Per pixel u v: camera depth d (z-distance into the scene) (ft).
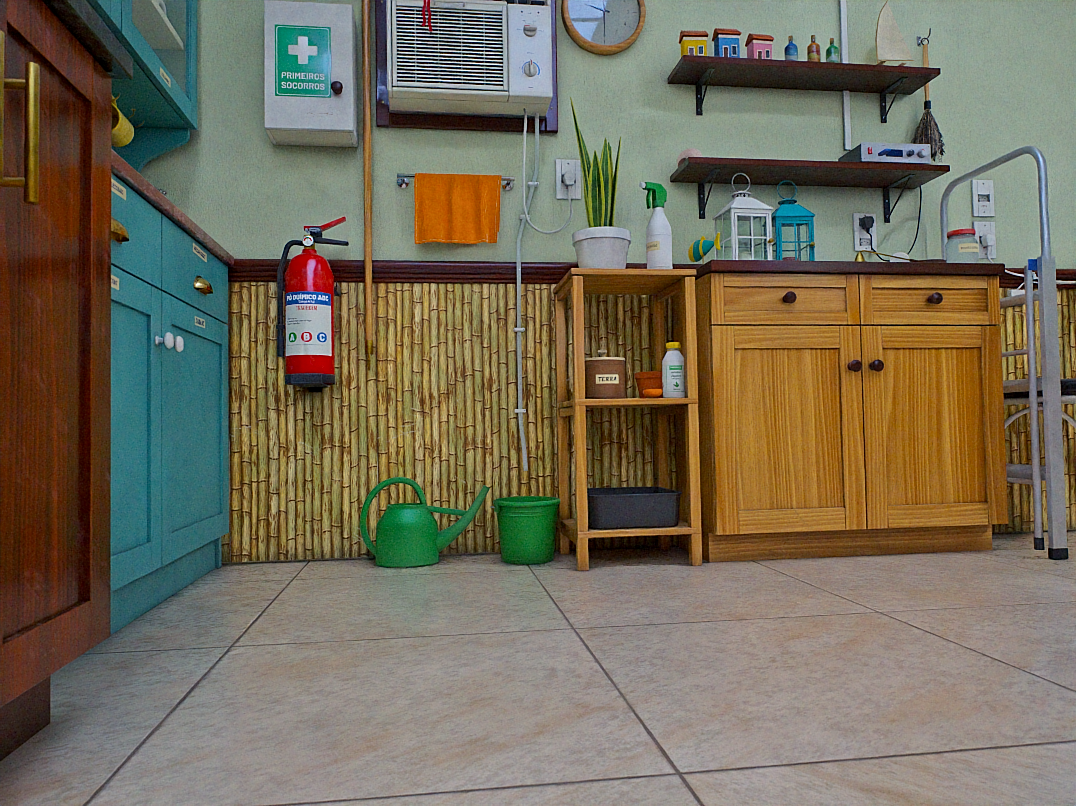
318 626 4.766
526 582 6.022
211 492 6.520
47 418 2.823
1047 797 2.440
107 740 3.033
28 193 2.411
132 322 4.826
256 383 7.187
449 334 7.445
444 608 5.191
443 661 4.001
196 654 4.202
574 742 2.940
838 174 7.650
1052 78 8.450
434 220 7.249
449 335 7.445
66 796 2.565
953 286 6.951
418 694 3.506
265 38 6.923
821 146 8.052
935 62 8.266
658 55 7.849
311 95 6.957
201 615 5.107
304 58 6.961
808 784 2.561
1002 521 6.928
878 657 3.934
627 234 7.094
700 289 6.884
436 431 7.393
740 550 6.811
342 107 6.992
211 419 6.549
